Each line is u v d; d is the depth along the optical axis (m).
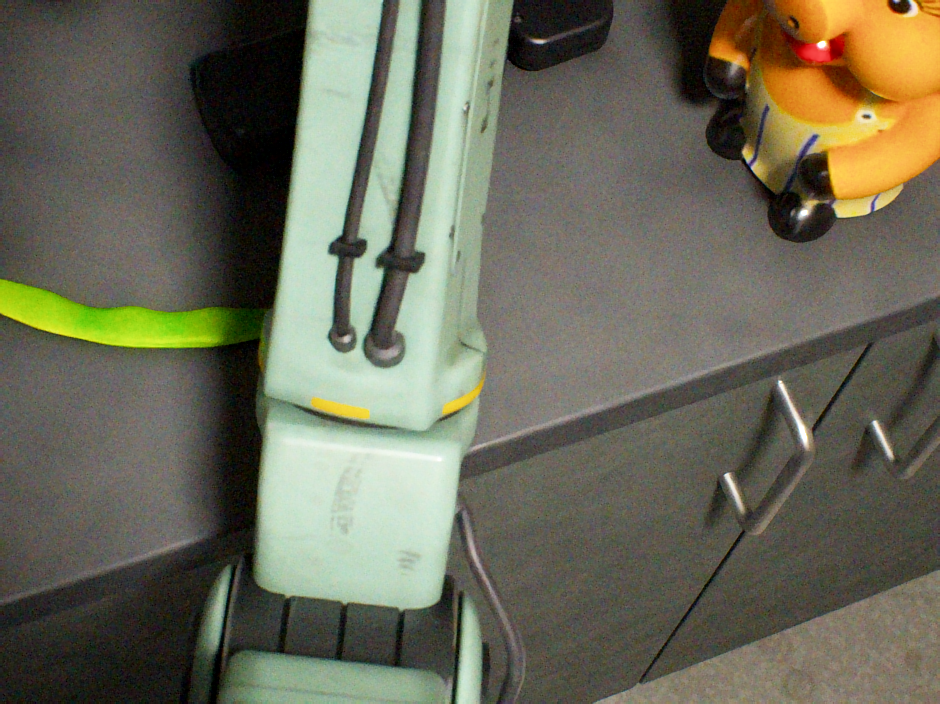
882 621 1.617
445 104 0.541
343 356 0.579
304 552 0.590
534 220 0.786
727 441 0.943
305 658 0.542
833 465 1.074
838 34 0.665
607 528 1.004
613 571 1.097
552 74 0.818
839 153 0.735
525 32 0.795
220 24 0.812
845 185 0.731
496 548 0.956
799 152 0.756
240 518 0.716
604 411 0.754
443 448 0.584
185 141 0.785
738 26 0.760
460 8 0.528
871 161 0.725
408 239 0.552
